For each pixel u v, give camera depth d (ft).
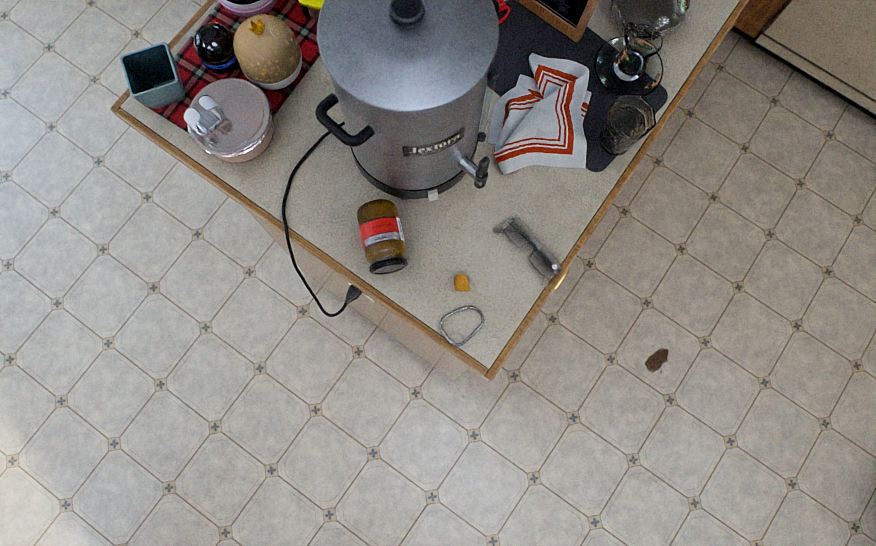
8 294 6.616
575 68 3.851
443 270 3.643
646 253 6.782
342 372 6.473
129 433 6.316
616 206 6.896
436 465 6.280
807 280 6.734
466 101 2.624
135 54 3.608
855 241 6.837
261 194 3.734
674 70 3.942
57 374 6.438
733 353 6.553
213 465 6.257
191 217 6.822
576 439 6.348
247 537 6.112
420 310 3.590
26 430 6.312
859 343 6.589
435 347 4.493
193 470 6.245
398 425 6.362
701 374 6.502
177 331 6.548
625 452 6.324
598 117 3.856
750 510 6.210
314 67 3.921
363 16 2.492
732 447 6.343
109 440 6.299
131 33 7.311
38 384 6.414
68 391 6.401
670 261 6.766
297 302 6.628
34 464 6.240
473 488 6.235
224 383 6.436
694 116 7.145
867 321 6.642
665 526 6.171
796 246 6.817
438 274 3.637
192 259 6.719
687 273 6.738
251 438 6.319
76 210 6.828
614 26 4.007
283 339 6.541
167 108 3.841
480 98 2.793
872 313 6.661
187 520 6.140
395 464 6.278
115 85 7.162
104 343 6.513
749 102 7.192
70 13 7.363
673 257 6.776
